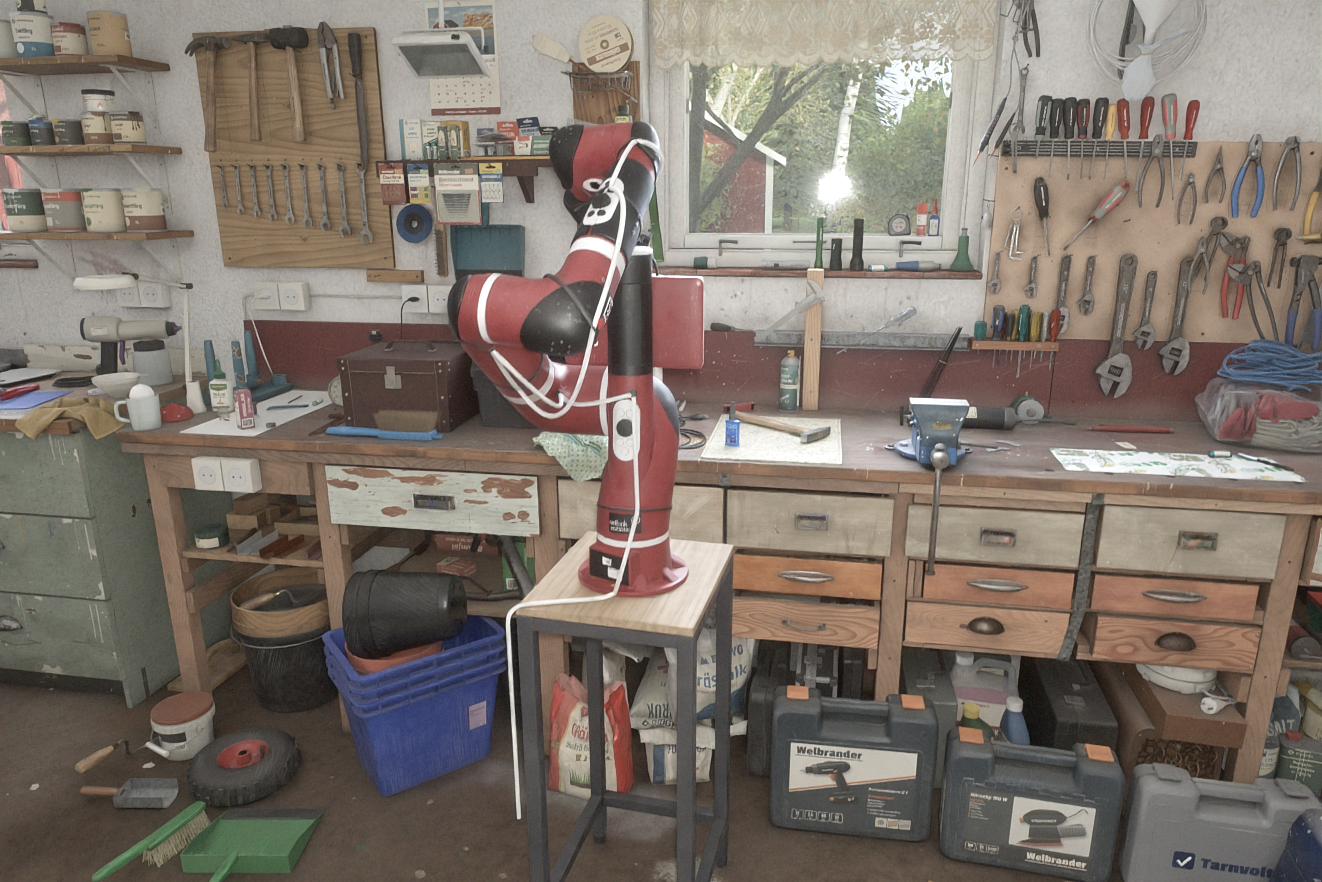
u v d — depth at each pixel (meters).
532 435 2.276
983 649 2.091
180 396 2.752
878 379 2.505
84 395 2.641
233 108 2.639
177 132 2.718
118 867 1.925
